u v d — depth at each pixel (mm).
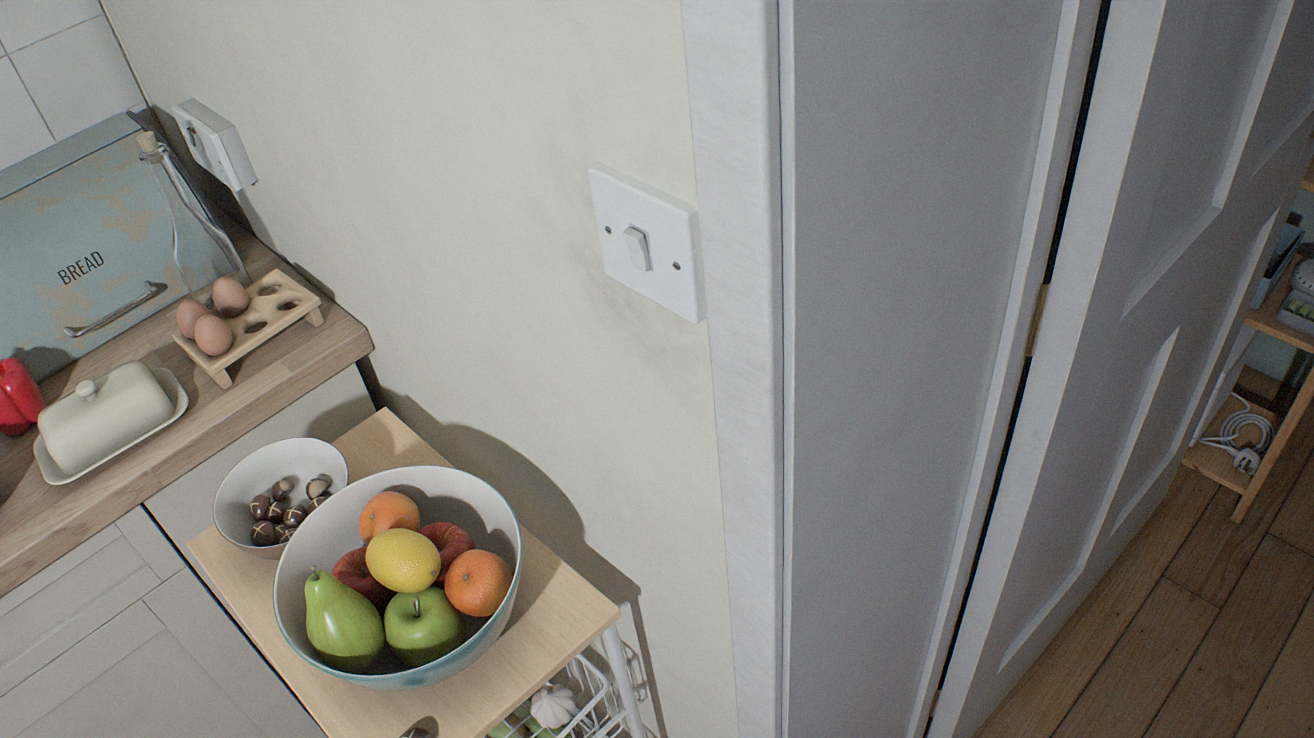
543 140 608
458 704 849
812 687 886
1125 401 1189
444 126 701
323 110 868
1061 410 909
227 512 986
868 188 515
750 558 702
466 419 1079
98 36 1308
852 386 621
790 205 470
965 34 516
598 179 569
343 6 712
